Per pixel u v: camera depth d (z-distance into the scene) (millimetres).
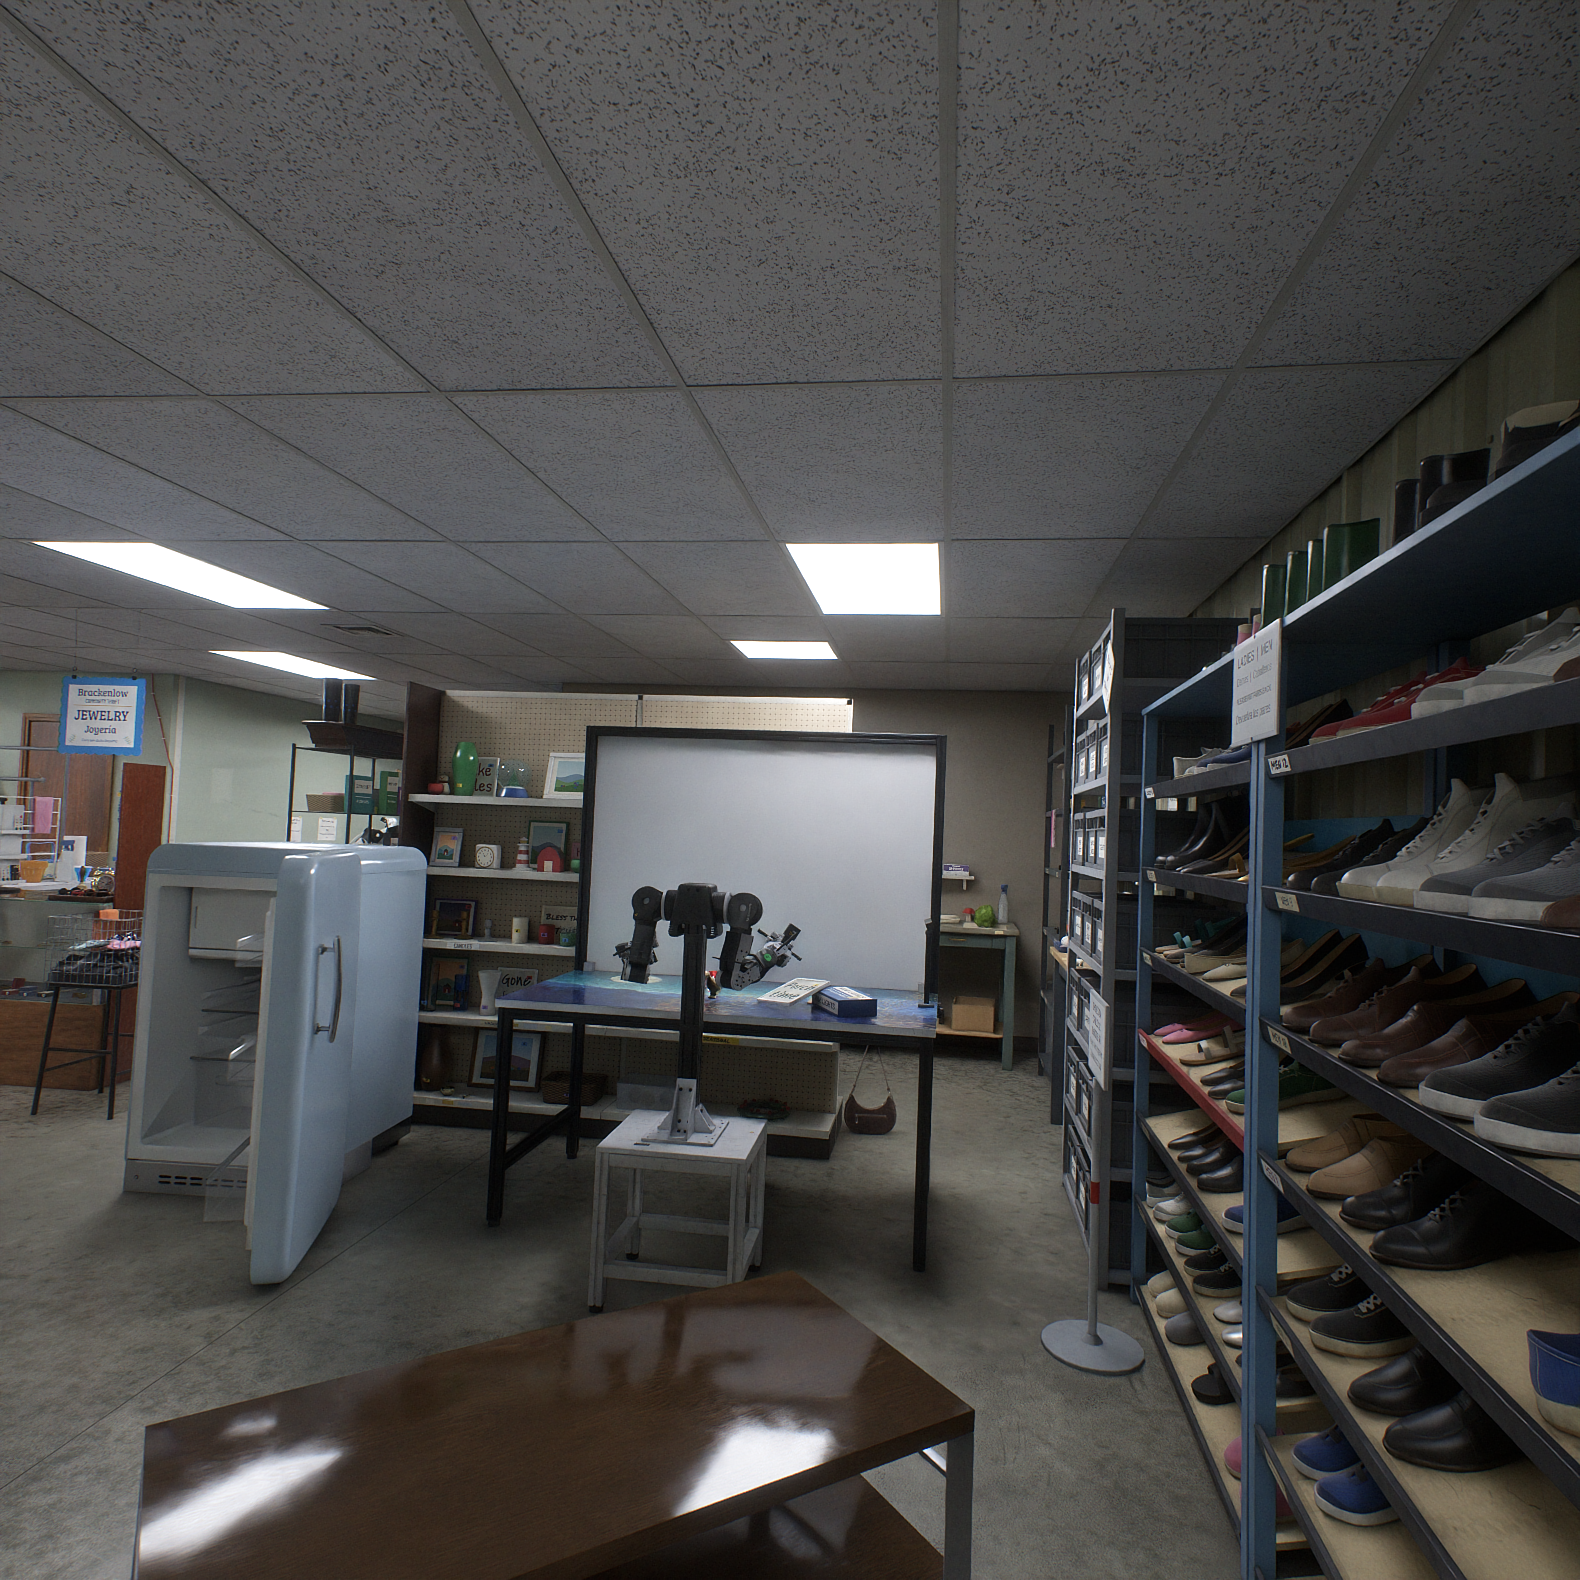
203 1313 2870
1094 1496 2224
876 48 1324
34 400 2612
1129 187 1579
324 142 1559
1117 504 3030
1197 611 4380
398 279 1937
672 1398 1735
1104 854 3313
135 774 5187
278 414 2621
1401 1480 1407
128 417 2697
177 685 7904
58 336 2254
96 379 2469
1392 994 1731
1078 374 2197
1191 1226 2821
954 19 1271
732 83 1394
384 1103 4165
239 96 1472
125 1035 4934
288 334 2182
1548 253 1725
